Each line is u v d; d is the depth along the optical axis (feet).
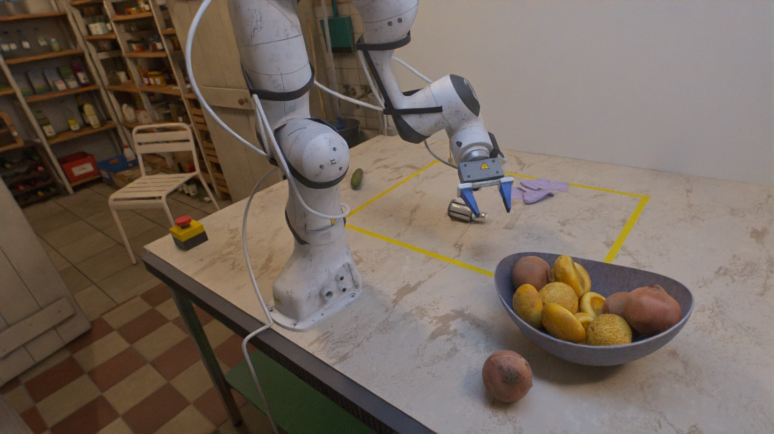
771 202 3.506
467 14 4.781
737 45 3.466
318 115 10.237
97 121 13.308
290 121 2.515
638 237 3.269
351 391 2.300
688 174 4.100
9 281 6.112
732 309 2.514
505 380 2.011
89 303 7.917
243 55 2.240
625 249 3.151
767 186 3.745
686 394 2.061
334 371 2.436
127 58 11.327
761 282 2.689
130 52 12.317
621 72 4.075
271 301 3.008
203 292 3.261
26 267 6.264
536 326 2.254
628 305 2.025
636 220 3.483
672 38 3.713
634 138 4.261
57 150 13.563
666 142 4.098
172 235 3.887
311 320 2.784
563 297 2.234
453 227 3.701
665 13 3.667
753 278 2.729
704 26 3.543
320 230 2.730
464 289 2.942
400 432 2.057
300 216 2.673
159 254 3.838
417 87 5.657
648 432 1.916
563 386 2.175
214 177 11.158
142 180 8.971
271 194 4.773
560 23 4.222
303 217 2.671
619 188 4.009
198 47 7.340
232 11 2.138
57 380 6.264
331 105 10.494
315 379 2.453
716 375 2.136
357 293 2.978
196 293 3.259
